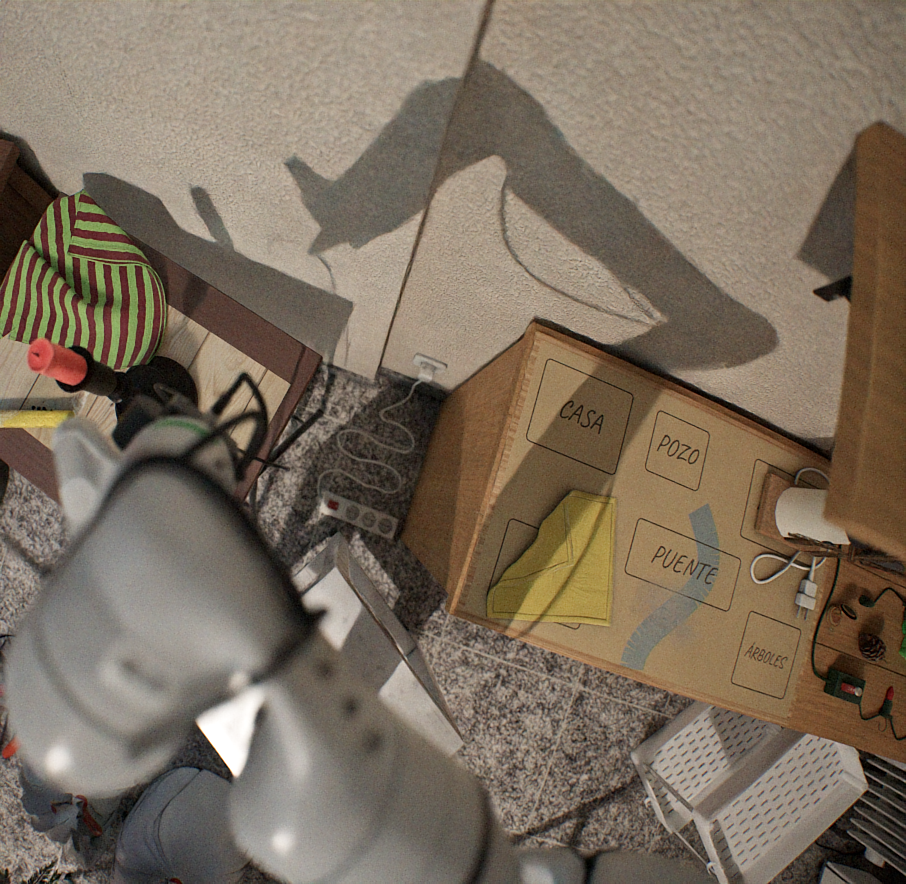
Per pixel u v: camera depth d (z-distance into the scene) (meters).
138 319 0.749
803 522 0.626
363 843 0.145
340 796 0.144
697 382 0.717
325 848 0.141
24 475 0.728
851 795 1.041
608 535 0.686
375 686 0.818
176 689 0.136
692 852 1.202
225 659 0.137
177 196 0.695
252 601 0.140
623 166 0.394
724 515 0.692
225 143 0.515
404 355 1.237
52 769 0.130
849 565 0.695
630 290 0.568
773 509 0.679
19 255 0.749
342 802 0.144
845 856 1.361
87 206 0.752
